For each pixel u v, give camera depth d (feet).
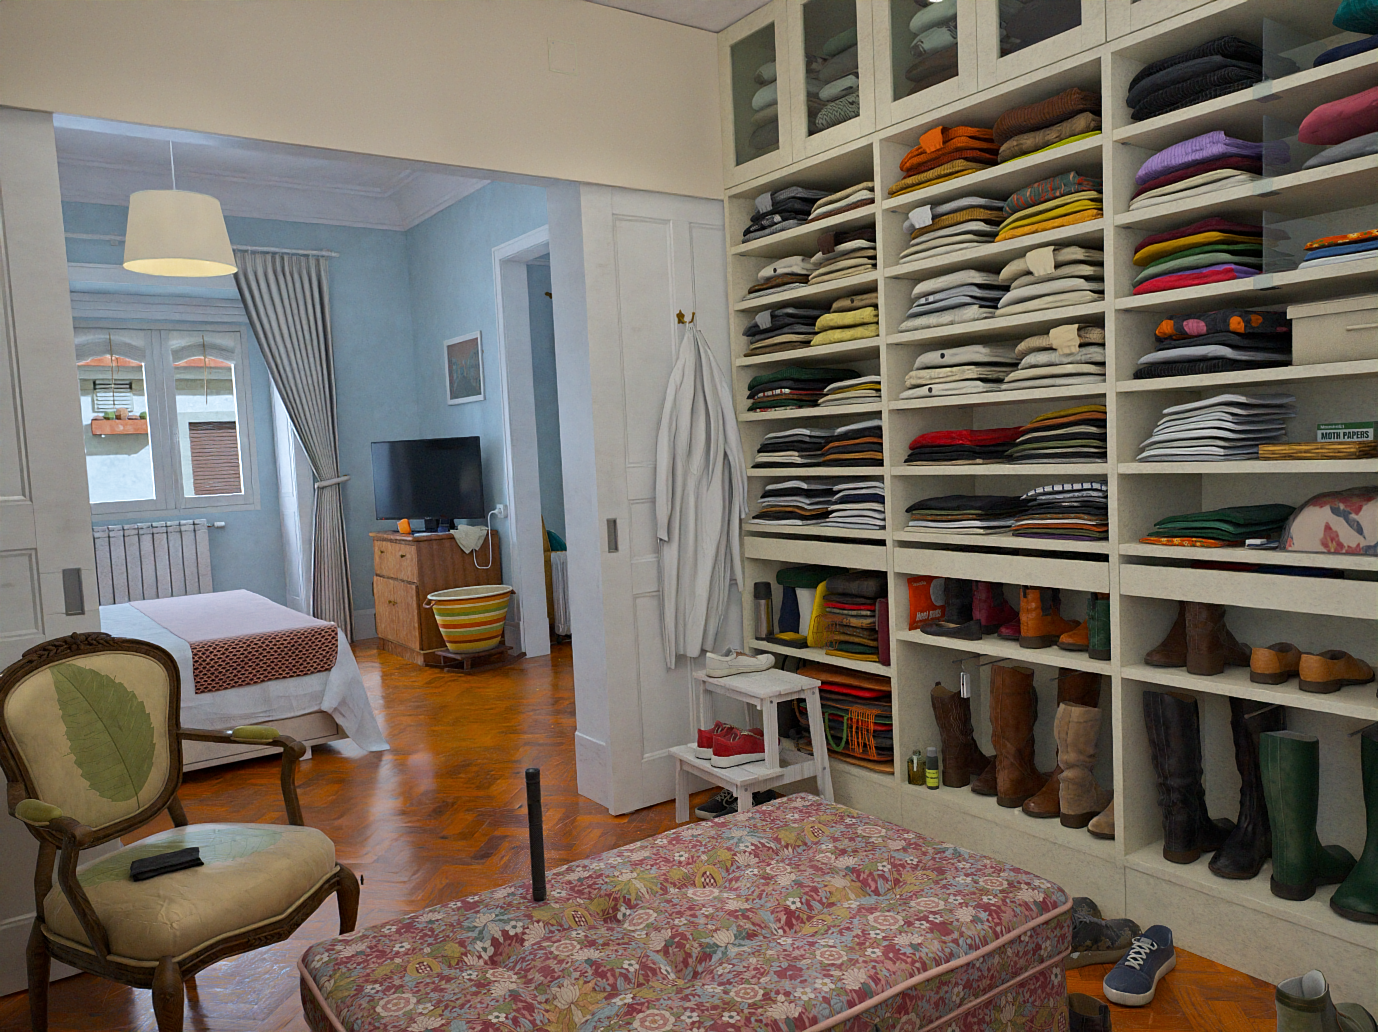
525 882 6.475
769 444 12.118
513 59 10.454
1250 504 8.684
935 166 9.643
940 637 9.933
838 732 11.291
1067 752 9.031
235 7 8.921
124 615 16.549
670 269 11.798
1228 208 7.662
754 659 11.309
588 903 6.255
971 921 5.729
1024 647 9.233
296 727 14.315
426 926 5.945
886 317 10.158
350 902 7.885
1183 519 7.941
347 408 23.703
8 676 7.176
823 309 12.405
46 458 8.296
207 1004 7.997
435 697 17.820
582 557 11.998
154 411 22.826
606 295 11.293
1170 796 8.259
